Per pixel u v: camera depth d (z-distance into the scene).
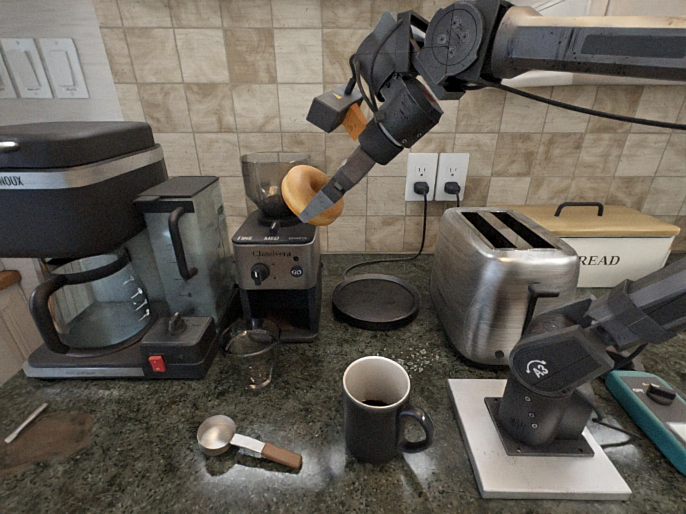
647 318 0.280
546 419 0.371
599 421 0.392
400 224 0.884
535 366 0.341
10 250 0.417
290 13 0.685
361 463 0.395
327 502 0.357
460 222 0.587
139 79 0.733
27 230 0.405
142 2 0.674
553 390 0.337
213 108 0.760
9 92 0.744
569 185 0.844
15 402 0.473
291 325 0.606
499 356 0.506
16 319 0.947
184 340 0.485
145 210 0.479
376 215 0.873
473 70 0.305
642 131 0.790
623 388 0.464
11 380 0.509
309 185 0.449
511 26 0.277
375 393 0.443
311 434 0.429
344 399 0.378
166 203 0.475
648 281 0.289
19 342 0.962
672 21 0.222
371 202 0.858
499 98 0.756
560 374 0.327
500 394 0.466
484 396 0.463
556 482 0.360
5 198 0.388
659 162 0.821
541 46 0.269
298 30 0.697
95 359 0.499
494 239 0.558
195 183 0.532
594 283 0.749
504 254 0.470
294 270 0.513
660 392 0.437
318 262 0.602
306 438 0.424
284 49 0.712
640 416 0.433
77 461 0.397
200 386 0.499
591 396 0.375
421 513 0.348
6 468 0.389
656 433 0.411
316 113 0.353
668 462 0.397
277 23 0.692
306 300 0.646
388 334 0.608
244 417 0.451
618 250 0.715
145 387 0.497
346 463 0.395
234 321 0.642
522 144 0.800
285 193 0.446
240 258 0.509
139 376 0.501
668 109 0.770
